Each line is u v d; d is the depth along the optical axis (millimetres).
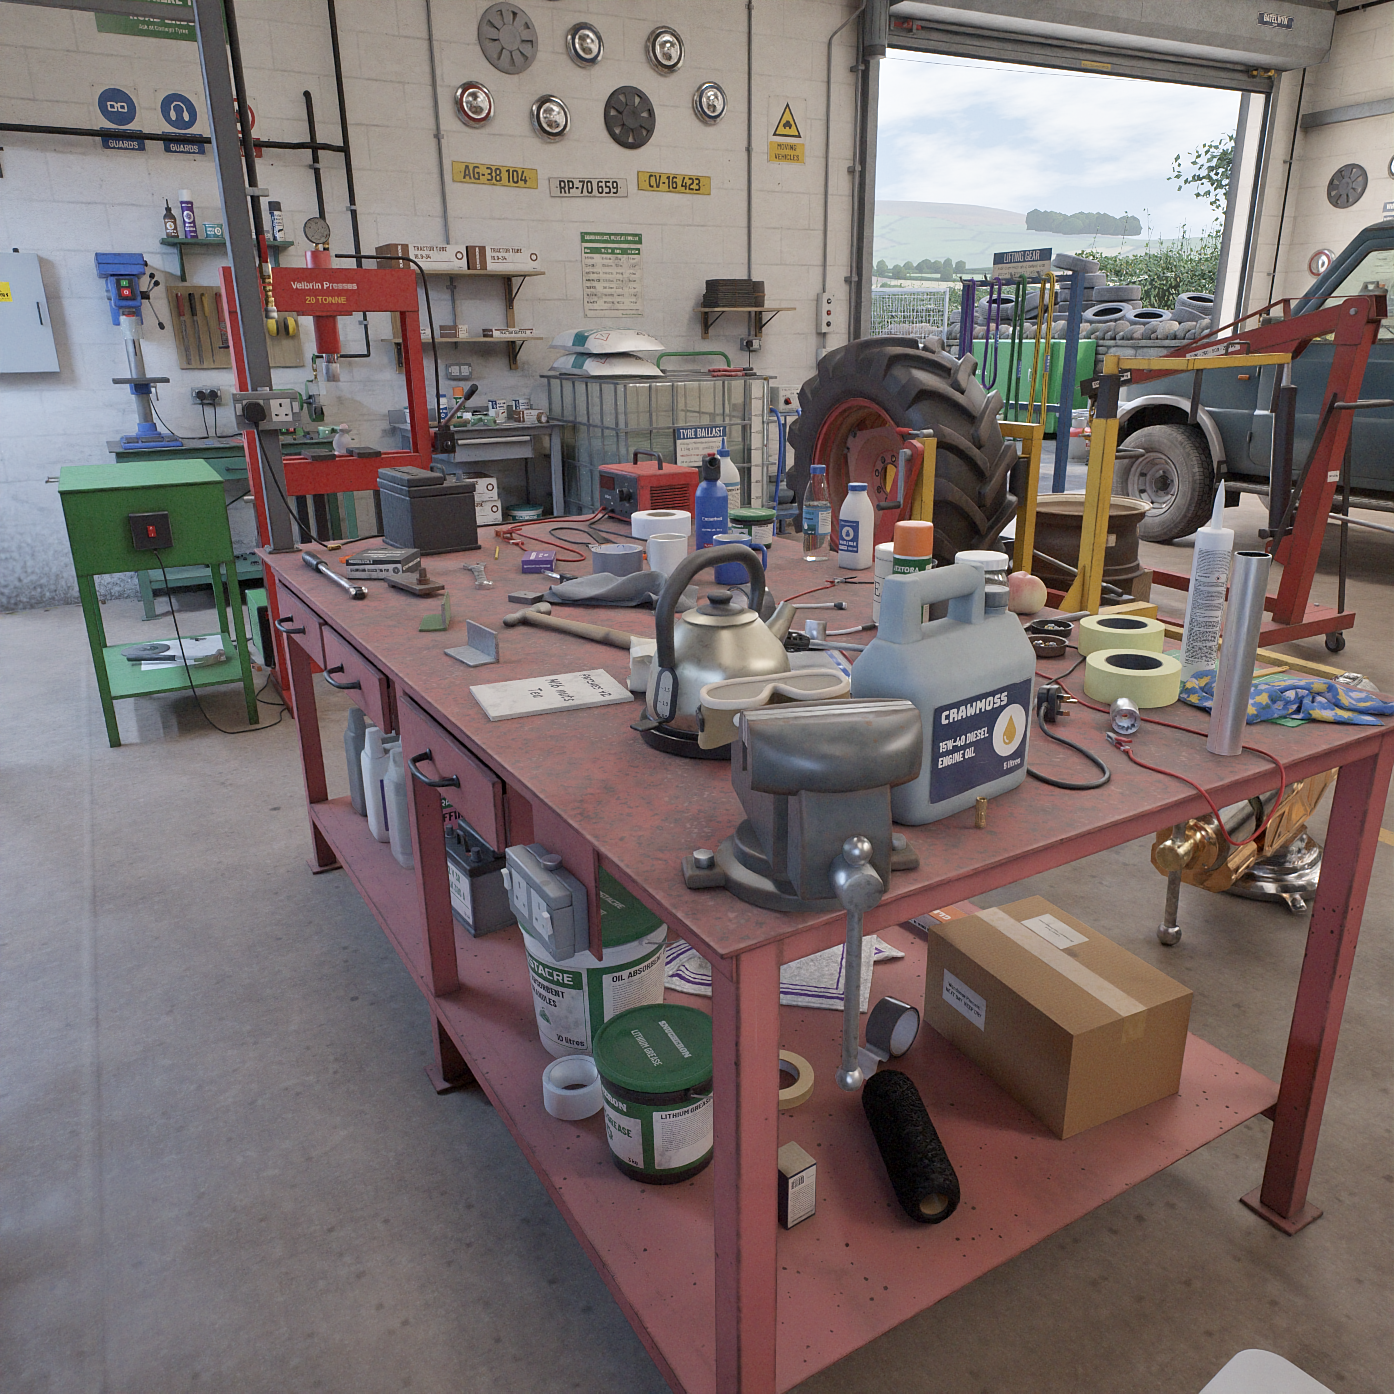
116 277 5260
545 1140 1700
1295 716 1484
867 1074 1834
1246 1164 1910
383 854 2639
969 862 1102
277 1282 1698
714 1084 1088
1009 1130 1709
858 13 7009
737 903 1029
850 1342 1357
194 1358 1576
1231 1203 1826
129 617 5711
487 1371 1549
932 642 1160
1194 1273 1694
